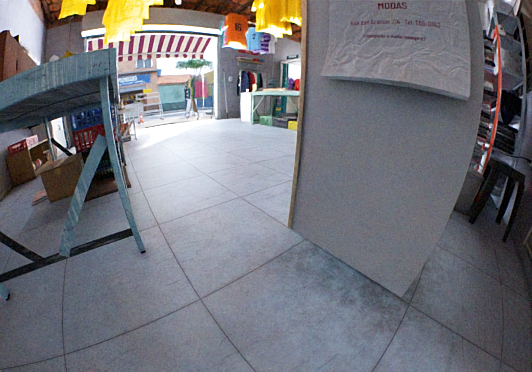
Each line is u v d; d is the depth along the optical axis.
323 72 0.345
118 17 1.216
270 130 3.351
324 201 0.521
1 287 0.264
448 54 0.162
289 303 0.501
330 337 0.402
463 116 0.201
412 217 0.338
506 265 0.457
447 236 0.726
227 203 0.993
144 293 0.495
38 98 0.397
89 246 0.512
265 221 0.858
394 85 0.285
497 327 0.249
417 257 0.343
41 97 0.406
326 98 0.417
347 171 0.439
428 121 0.260
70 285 0.452
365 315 0.446
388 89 0.298
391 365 0.304
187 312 0.460
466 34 0.117
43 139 2.000
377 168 0.377
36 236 0.623
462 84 0.159
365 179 0.407
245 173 1.378
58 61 0.220
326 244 0.558
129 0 0.984
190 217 0.870
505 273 0.421
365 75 0.281
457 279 0.488
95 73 0.298
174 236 0.744
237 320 0.452
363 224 0.442
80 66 0.265
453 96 0.192
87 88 0.605
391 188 0.363
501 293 0.350
